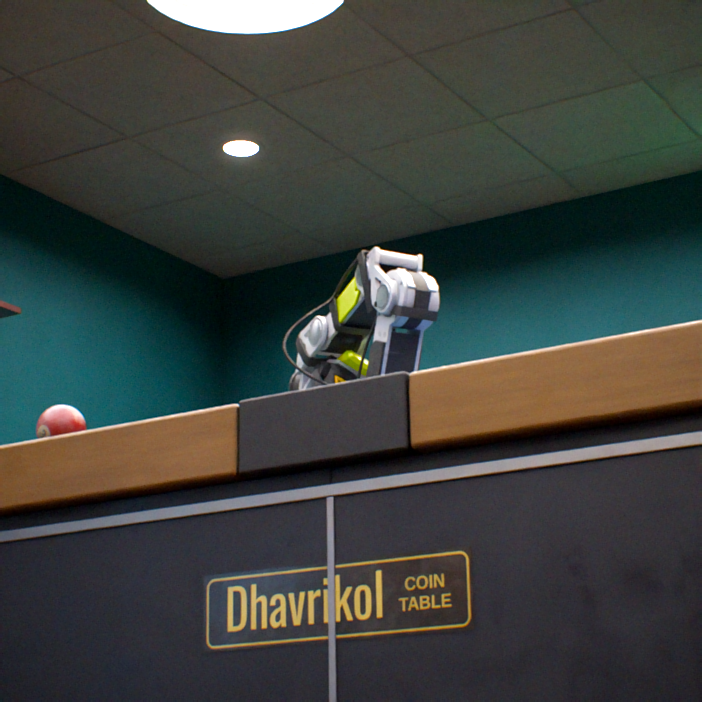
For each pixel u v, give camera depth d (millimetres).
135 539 1654
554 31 5290
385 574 1489
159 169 6333
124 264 6941
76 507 1707
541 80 5635
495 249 6843
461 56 5450
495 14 5172
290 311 7336
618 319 6462
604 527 1387
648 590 1352
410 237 7087
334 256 7280
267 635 1541
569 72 5579
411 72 5558
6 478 1743
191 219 6856
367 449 1509
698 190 6415
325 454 1532
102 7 5085
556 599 1394
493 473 1453
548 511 1418
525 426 1428
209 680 1564
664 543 1355
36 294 6407
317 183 6500
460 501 1467
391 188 6563
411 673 1451
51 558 1708
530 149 6209
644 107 5863
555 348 1432
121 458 1664
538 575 1408
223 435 1602
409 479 1497
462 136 6081
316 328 2364
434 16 5177
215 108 5808
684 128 6046
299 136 6055
